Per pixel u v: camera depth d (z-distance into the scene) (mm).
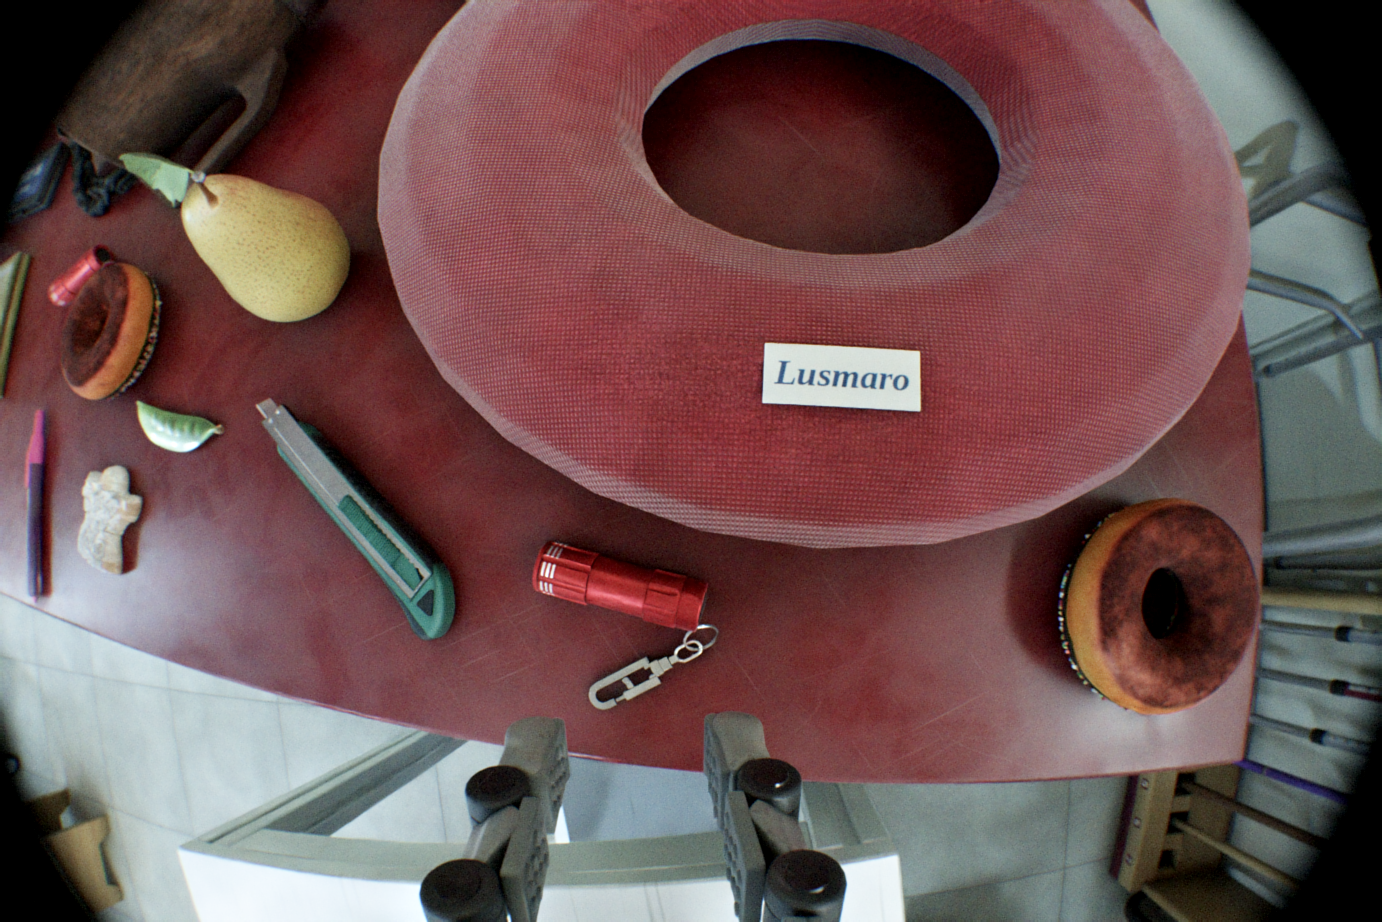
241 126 259
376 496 232
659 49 202
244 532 249
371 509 228
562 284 166
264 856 275
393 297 252
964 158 230
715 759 112
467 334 178
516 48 182
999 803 965
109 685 1221
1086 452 156
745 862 82
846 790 311
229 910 264
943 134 232
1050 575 208
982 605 210
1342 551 673
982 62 186
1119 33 156
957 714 207
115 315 239
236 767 1145
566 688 224
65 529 270
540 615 229
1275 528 850
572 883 250
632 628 224
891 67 238
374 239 258
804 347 155
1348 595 535
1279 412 844
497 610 231
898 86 237
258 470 252
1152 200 150
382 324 251
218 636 246
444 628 225
